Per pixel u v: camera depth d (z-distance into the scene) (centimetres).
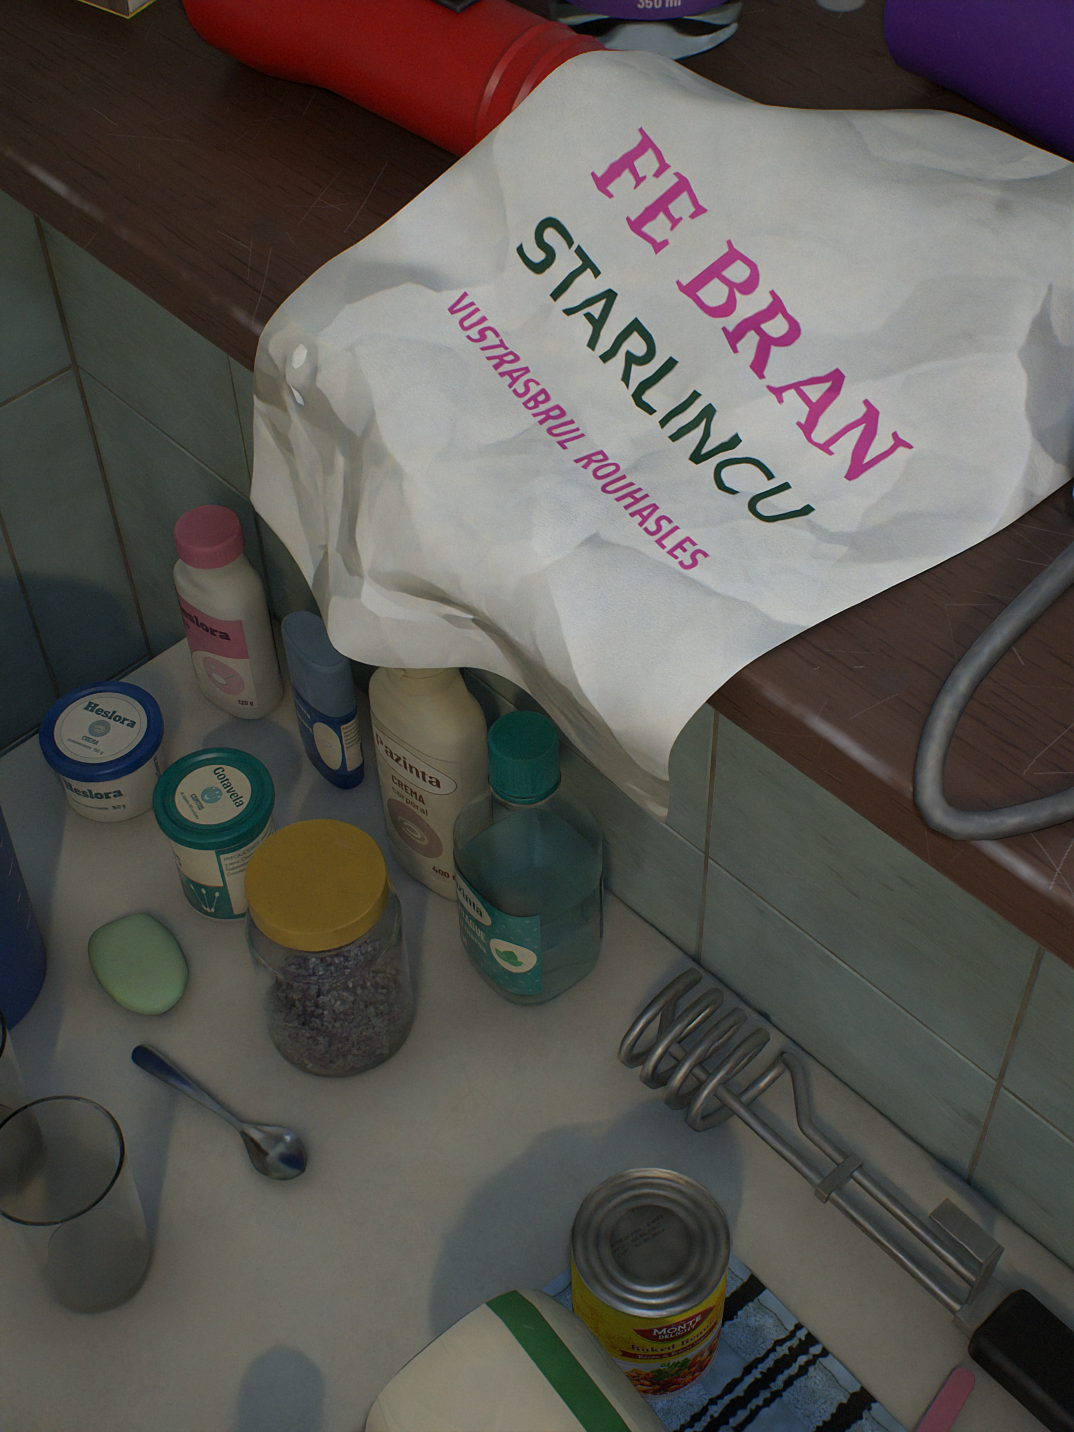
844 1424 96.0
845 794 41.8
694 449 46.7
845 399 46.5
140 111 57.1
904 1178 105.0
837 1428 95.9
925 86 57.0
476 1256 102.7
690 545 44.3
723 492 45.6
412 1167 106.1
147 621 154.6
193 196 54.3
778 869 101.7
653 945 115.2
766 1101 108.2
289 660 117.8
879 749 40.7
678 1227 92.3
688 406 47.1
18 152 55.9
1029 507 45.0
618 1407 76.1
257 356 50.8
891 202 46.8
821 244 46.9
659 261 47.3
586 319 48.0
